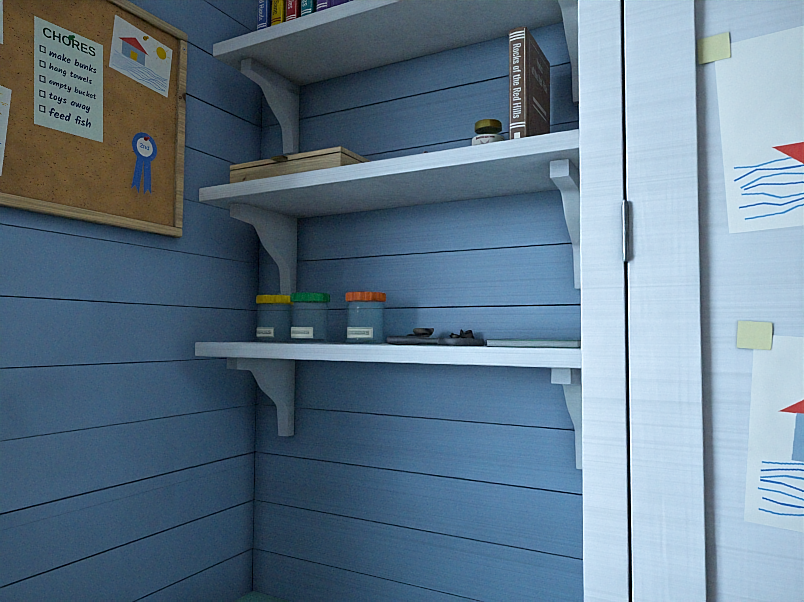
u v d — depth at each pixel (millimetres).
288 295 1461
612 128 531
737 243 486
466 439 1244
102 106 1146
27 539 1020
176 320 1307
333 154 1186
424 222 1317
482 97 1266
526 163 1000
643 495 503
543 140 941
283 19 1325
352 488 1372
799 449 459
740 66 491
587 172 539
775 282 472
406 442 1311
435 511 1270
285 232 1446
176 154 1295
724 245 491
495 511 1207
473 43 1280
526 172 1055
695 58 502
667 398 498
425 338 1097
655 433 501
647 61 519
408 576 1292
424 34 1243
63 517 1076
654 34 518
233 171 1314
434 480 1274
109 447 1159
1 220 994
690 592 483
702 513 482
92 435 1129
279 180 1197
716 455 486
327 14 1198
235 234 1472
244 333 1492
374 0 1145
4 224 1002
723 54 497
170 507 1283
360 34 1244
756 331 476
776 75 479
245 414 1489
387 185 1153
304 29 1226
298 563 1434
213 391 1398
